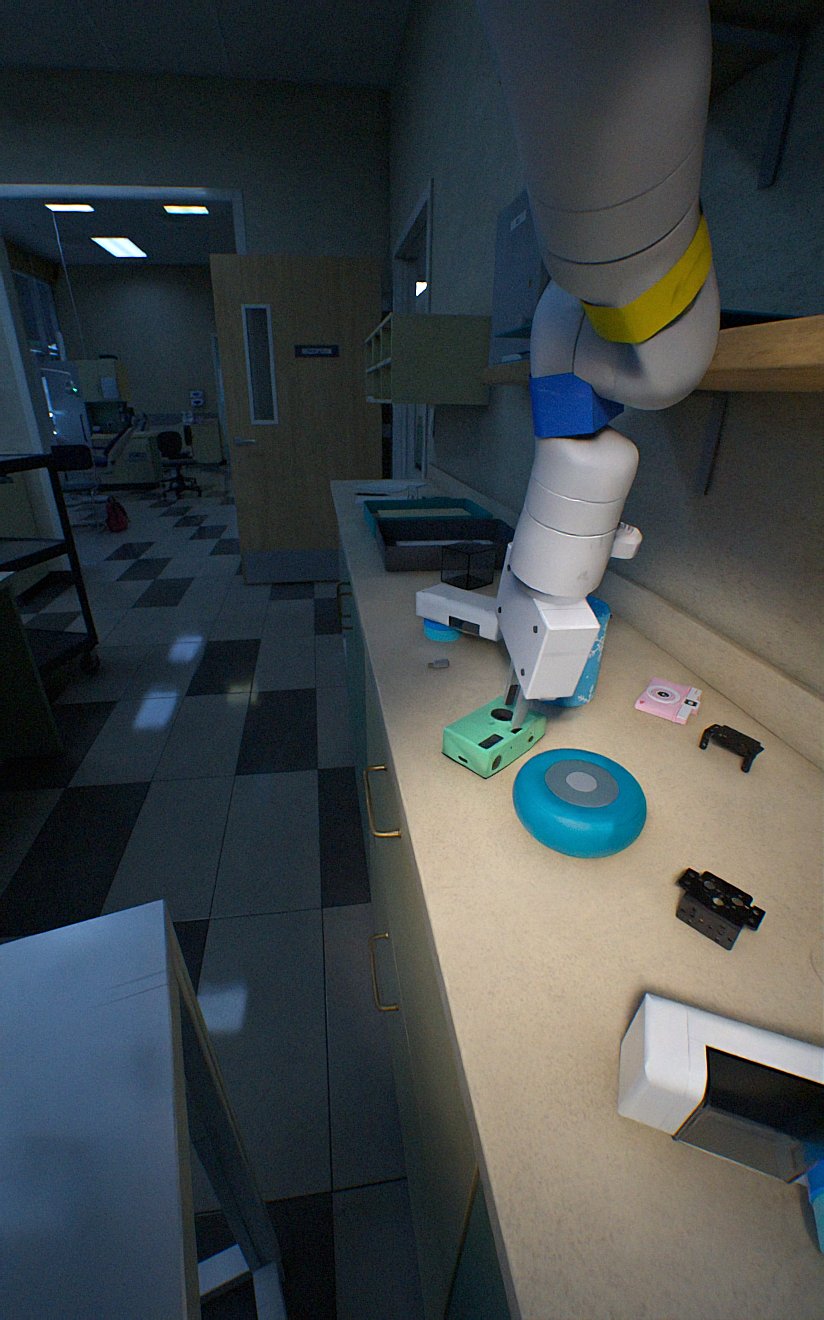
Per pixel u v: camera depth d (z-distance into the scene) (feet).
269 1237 2.191
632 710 2.154
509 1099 0.928
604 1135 0.875
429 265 7.193
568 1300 0.696
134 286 29.959
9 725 6.284
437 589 2.747
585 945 1.212
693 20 0.479
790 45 1.679
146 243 25.675
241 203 9.925
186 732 7.075
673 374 0.879
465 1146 1.164
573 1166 0.836
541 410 1.057
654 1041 0.813
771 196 1.856
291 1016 3.776
